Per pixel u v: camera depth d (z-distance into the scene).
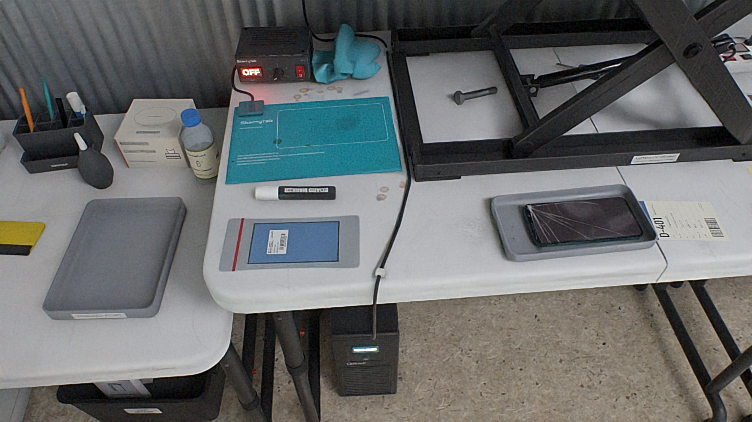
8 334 0.799
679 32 0.633
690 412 1.491
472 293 0.692
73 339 0.793
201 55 1.094
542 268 0.675
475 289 0.683
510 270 0.673
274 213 0.738
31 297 0.842
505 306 1.721
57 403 1.517
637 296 1.742
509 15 0.953
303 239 0.706
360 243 0.702
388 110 0.878
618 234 0.694
